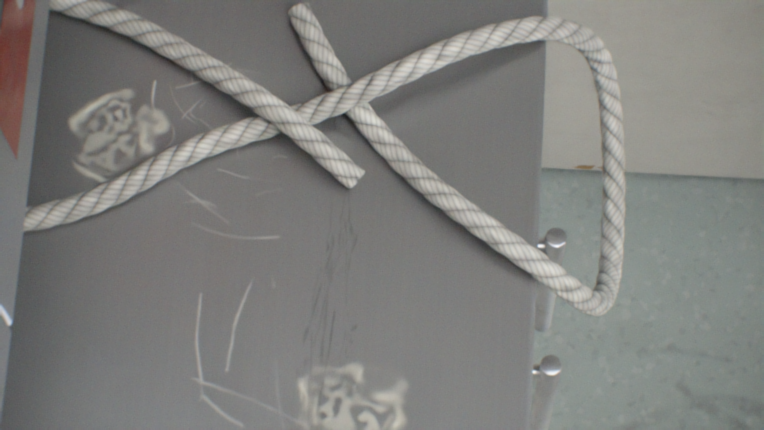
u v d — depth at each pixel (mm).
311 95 1073
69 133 1069
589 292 1055
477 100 1070
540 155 1062
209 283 1044
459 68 1076
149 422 1023
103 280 1045
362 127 1056
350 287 1042
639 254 1986
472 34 1053
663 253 1986
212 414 1024
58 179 1062
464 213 1033
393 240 1049
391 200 1055
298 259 1047
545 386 1145
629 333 1964
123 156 1065
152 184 1053
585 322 1968
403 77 1047
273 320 1038
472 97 1071
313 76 1076
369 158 1062
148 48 1082
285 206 1055
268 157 1063
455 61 1055
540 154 1062
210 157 1064
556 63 1707
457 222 1051
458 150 1062
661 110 1784
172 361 1032
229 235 1051
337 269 1045
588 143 1864
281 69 1077
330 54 1067
